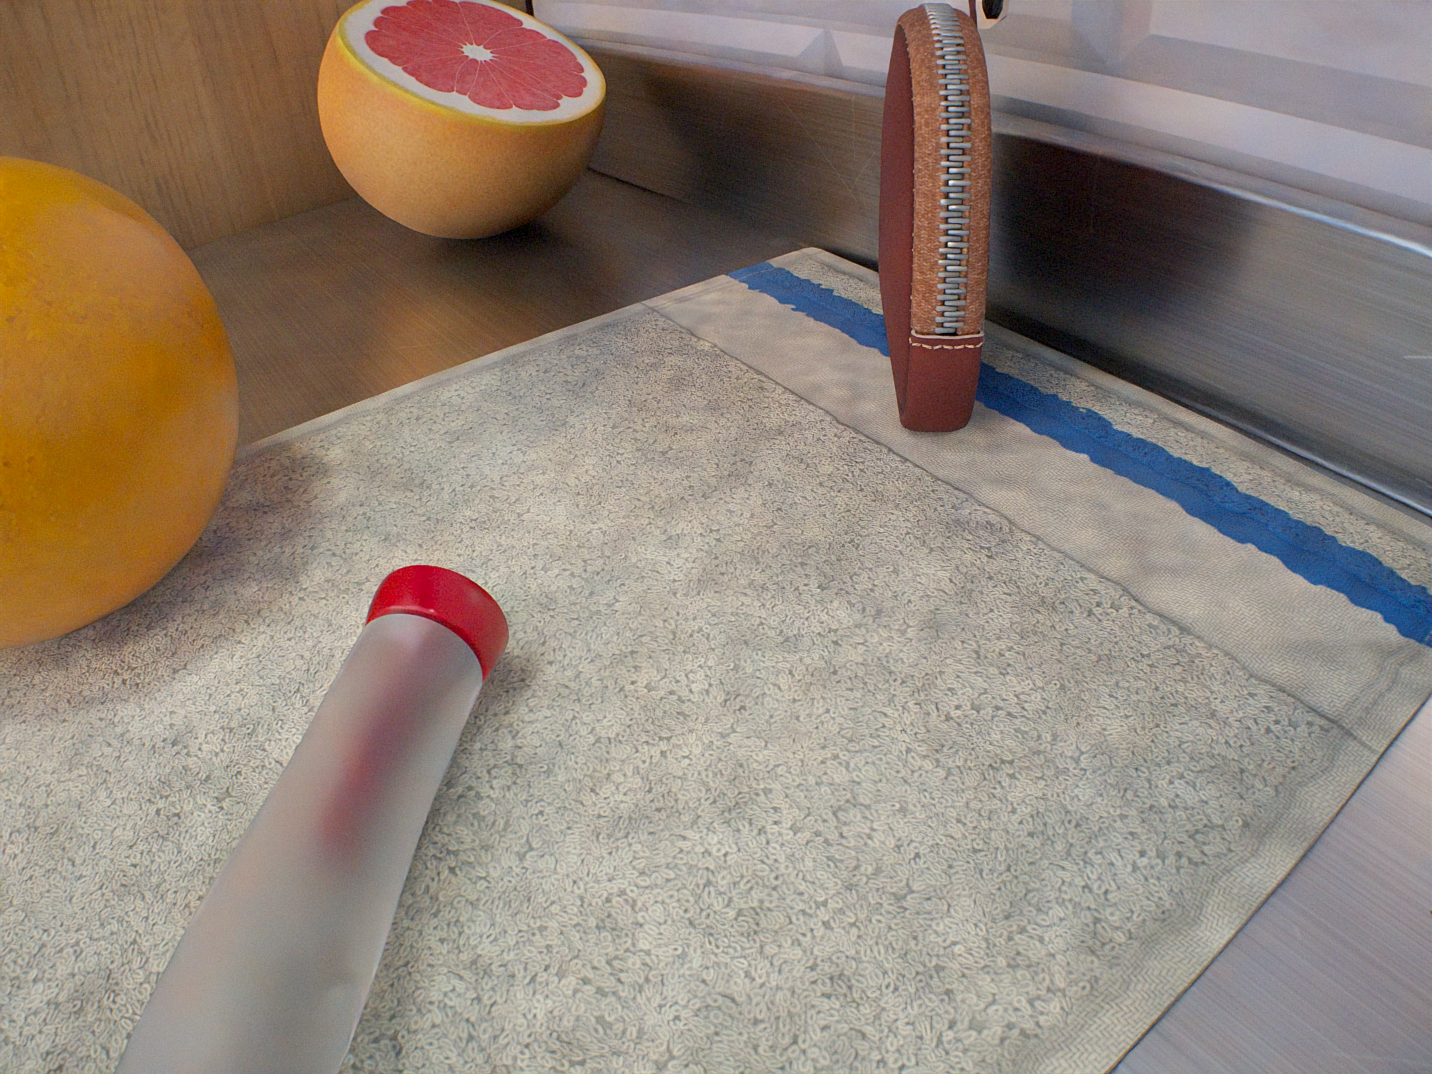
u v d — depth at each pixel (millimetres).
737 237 347
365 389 267
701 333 272
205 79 374
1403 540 179
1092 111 239
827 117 296
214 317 176
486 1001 116
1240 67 202
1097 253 237
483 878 132
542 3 447
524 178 323
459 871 133
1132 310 235
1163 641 162
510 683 164
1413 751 141
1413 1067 102
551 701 160
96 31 338
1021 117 249
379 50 305
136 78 356
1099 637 164
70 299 139
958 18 183
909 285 192
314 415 257
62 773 149
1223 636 161
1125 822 133
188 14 357
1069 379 240
